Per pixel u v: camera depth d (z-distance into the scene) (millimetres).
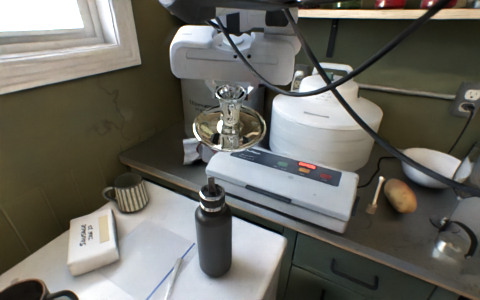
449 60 758
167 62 985
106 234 572
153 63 924
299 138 715
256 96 866
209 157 849
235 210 752
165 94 1020
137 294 499
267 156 710
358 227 593
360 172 795
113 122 835
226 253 503
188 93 858
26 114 612
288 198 591
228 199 698
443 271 495
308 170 645
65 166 728
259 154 719
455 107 766
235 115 443
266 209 647
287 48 364
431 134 863
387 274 584
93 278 529
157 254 582
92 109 758
